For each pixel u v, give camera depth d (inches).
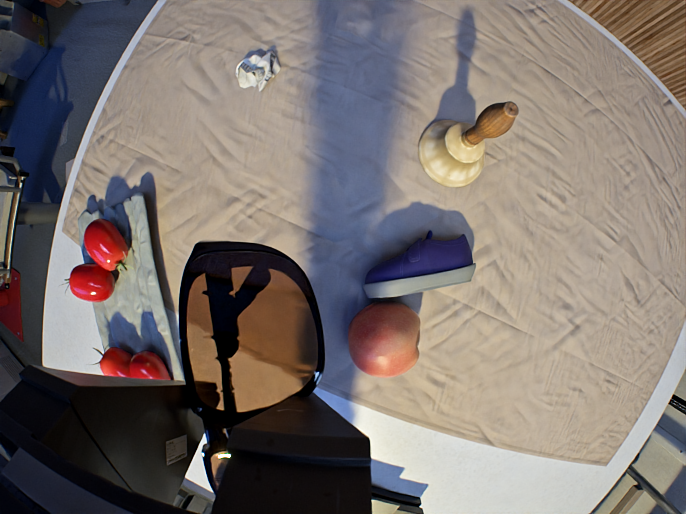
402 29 13.49
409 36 13.52
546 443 14.99
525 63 13.39
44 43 43.57
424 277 12.22
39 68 46.23
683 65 9.83
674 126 13.08
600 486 15.36
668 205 13.60
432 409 14.92
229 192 14.36
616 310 14.25
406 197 14.17
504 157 13.87
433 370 14.75
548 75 13.39
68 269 15.03
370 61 13.70
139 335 14.84
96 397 2.20
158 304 13.99
